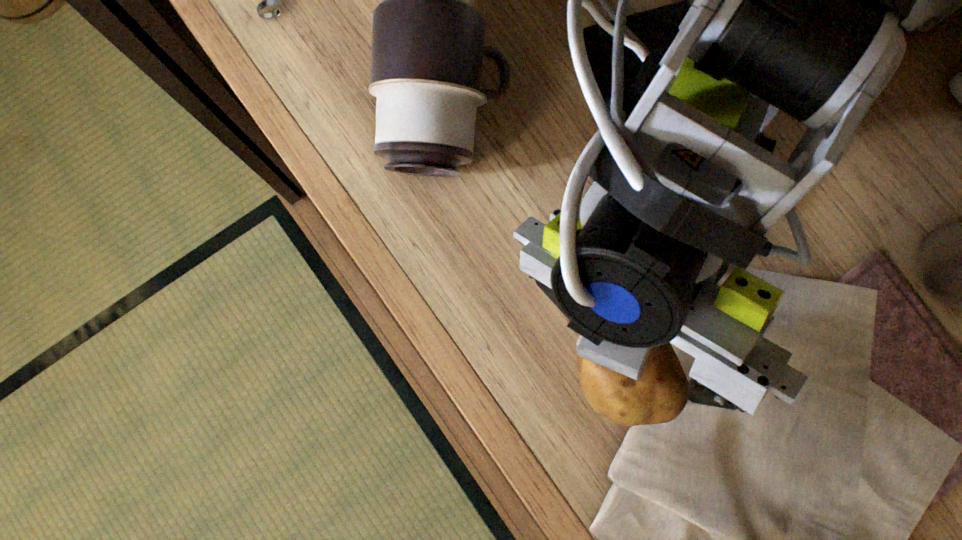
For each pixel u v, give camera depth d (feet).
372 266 2.110
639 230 1.010
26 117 4.874
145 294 4.679
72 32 4.968
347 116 2.187
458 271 2.110
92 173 4.810
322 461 4.509
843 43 0.948
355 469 4.500
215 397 4.575
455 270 2.110
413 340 2.076
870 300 2.071
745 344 1.389
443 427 4.518
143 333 4.641
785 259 2.110
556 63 2.210
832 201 2.136
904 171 2.149
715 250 1.016
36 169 4.817
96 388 4.589
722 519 1.916
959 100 2.143
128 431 4.546
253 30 2.232
